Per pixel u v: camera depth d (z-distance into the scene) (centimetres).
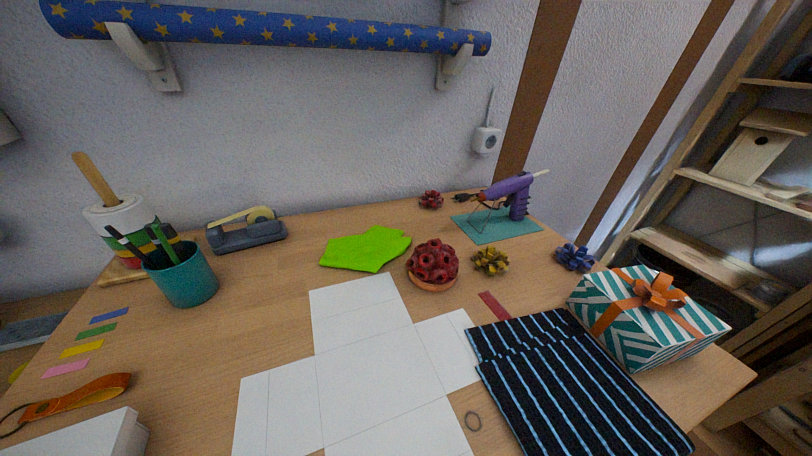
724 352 38.3
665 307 35.7
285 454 26.7
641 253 143.9
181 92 45.4
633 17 69.8
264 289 44.9
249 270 48.5
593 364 35.2
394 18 50.6
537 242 59.8
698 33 81.5
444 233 61.2
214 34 37.4
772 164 104.6
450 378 33.8
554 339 38.4
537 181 94.8
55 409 28.2
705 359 37.3
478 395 32.3
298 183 62.7
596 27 67.5
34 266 52.2
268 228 53.1
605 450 27.3
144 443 26.5
